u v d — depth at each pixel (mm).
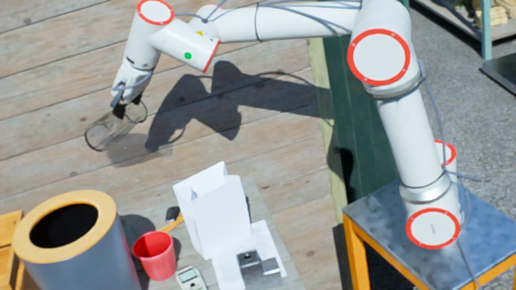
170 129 1822
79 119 1733
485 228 1525
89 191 1482
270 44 1785
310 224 2126
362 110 2306
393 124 1244
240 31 1363
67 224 1527
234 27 1362
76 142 1761
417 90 1225
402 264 1494
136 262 1700
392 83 1180
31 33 1586
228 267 1618
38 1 1553
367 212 1668
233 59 1776
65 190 1821
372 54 1152
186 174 1906
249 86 1828
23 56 1607
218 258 1655
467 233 1523
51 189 1807
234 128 1878
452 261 1454
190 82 1773
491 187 2910
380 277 2567
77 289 1338
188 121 1826
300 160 1995
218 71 1780
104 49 1661
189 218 1624
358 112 2339
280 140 1940
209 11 1398
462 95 3664
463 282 1391
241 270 1477
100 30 1633
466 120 3432
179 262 1670
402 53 1139
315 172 2032
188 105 1802
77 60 1654
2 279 1719
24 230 1392
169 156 1862
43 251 1313
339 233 2177
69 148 1763
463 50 4151
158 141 1829
